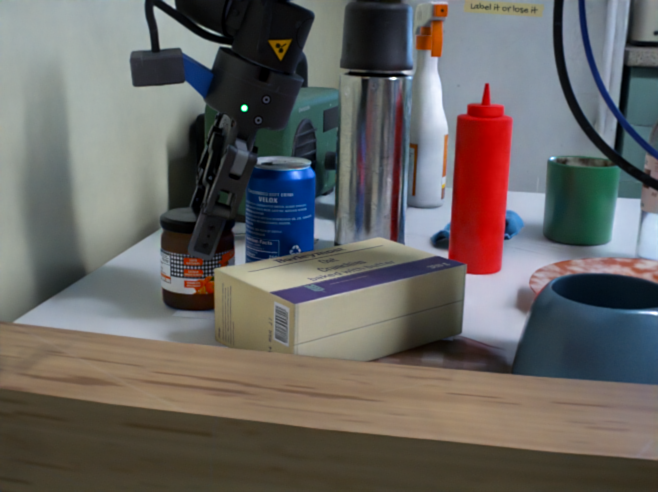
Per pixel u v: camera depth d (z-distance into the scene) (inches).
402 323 27.41
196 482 3.61
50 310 30.62
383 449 3.41
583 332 22.94
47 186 32.40
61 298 31.89
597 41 86.43
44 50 31.48
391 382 3.88
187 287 30.48
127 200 39.68
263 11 27.94
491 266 36.09
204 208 28.75
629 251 40.41
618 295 26.09
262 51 28.36
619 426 3.52
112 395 3.68
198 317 30.23
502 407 3.66
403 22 35.28
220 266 30.65
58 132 32.93
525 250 40.09
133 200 40.35
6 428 3.76
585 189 40.19
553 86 88.17
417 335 27.96
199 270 30.34
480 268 35.98
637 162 90.38
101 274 34.83
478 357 27.42
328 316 25.39
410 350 27.85
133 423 3.60
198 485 3.61
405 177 37.17
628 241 42.21
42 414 3.69
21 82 30.11
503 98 89.30
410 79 36.20
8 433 3.76
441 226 44.15
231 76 28.50
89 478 3.71
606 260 35.89
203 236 29.40
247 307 26.37
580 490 3.33
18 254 30.72
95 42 35.42
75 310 30.69
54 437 3.71
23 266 31.11
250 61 29.90
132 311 30.74
